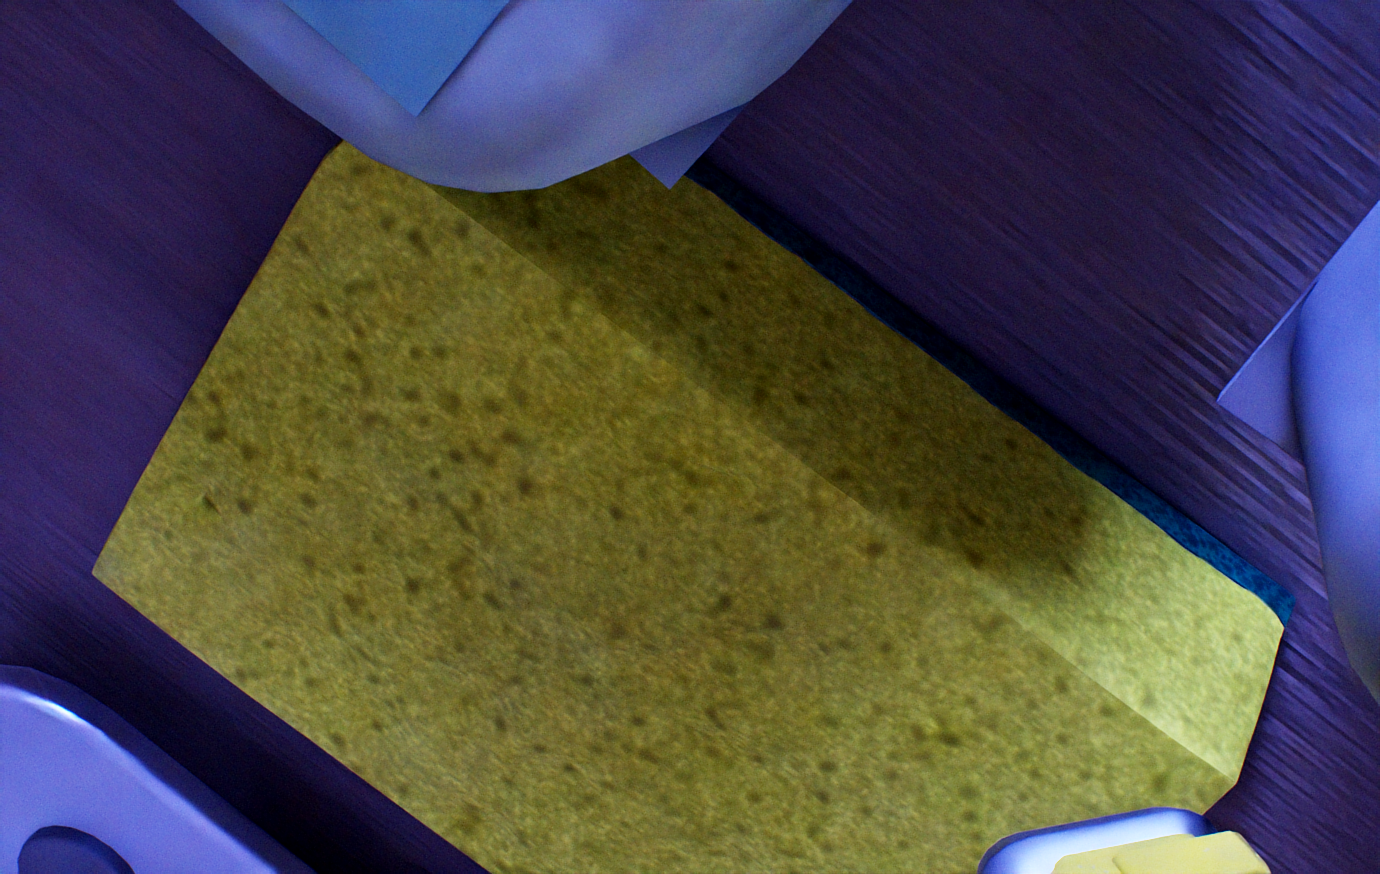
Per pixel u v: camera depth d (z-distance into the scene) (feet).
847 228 0.868
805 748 0.851
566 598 0.853
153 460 0.896
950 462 0.828
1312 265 0.813
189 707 1.109
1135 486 0.868
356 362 0.839
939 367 0.856
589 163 0.630
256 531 0.891
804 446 0.801
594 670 0.866
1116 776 0.814
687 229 0.838
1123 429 0.870
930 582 0.803
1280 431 0.717
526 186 0.641
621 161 0.842
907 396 0.839
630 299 0.804
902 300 0.875
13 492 1.080
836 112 0.847
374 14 0.607
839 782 0.854
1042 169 0.831
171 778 1.057
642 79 0.603
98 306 1.008
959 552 0.804
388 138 0.631
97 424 1.042
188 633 0.935
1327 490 0.624
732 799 0.877
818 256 0.862
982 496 0.826
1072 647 0.802
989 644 0.808
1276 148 0.797
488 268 0.801
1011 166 0.834
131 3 0.927
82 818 1.079
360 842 1.114
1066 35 0.803
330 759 1.093
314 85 0.627
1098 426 0.873
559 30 0.593
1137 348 0.852
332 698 0.926
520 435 0.830
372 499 0.867
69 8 0.938
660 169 0.747
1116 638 0.814
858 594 0.812
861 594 0.811
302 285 0.834
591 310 0.797
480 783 0.916
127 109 0.953
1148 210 0.824
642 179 0.843
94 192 0.979
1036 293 0.855
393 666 0.903
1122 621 0.821
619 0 0.584
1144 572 0.842
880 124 0.843
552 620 0.861
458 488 0.848
